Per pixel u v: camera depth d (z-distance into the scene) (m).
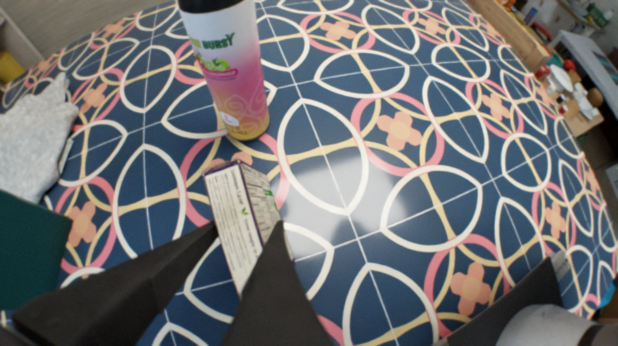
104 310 0.054
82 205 0.227
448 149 0.297
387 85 0.329
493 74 0.377
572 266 0.243
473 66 0.376
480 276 0.235
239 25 0.141
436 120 0.313
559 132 0.345
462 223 0.259
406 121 0.307
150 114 0.283
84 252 0.207
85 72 0.310
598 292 0.225
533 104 0.363
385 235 0.248
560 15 1.250
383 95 0.321
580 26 1.234
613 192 1.169
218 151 0.270
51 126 0.222
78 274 0.195
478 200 0.272
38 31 0.506
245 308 0.069
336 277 0.228
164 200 0.242
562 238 0.260
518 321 0.171
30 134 0.199
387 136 0.295
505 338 0.168
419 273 0.234
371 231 0.248
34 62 0.536
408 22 0.406
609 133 1.441
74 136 0.261
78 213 0.222
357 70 0.336
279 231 0.141
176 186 0.249
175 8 0.384
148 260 0.091
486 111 0.334
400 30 0.391
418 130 0.303
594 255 0.251
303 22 0.374
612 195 1.155
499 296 0.226
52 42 0.585
